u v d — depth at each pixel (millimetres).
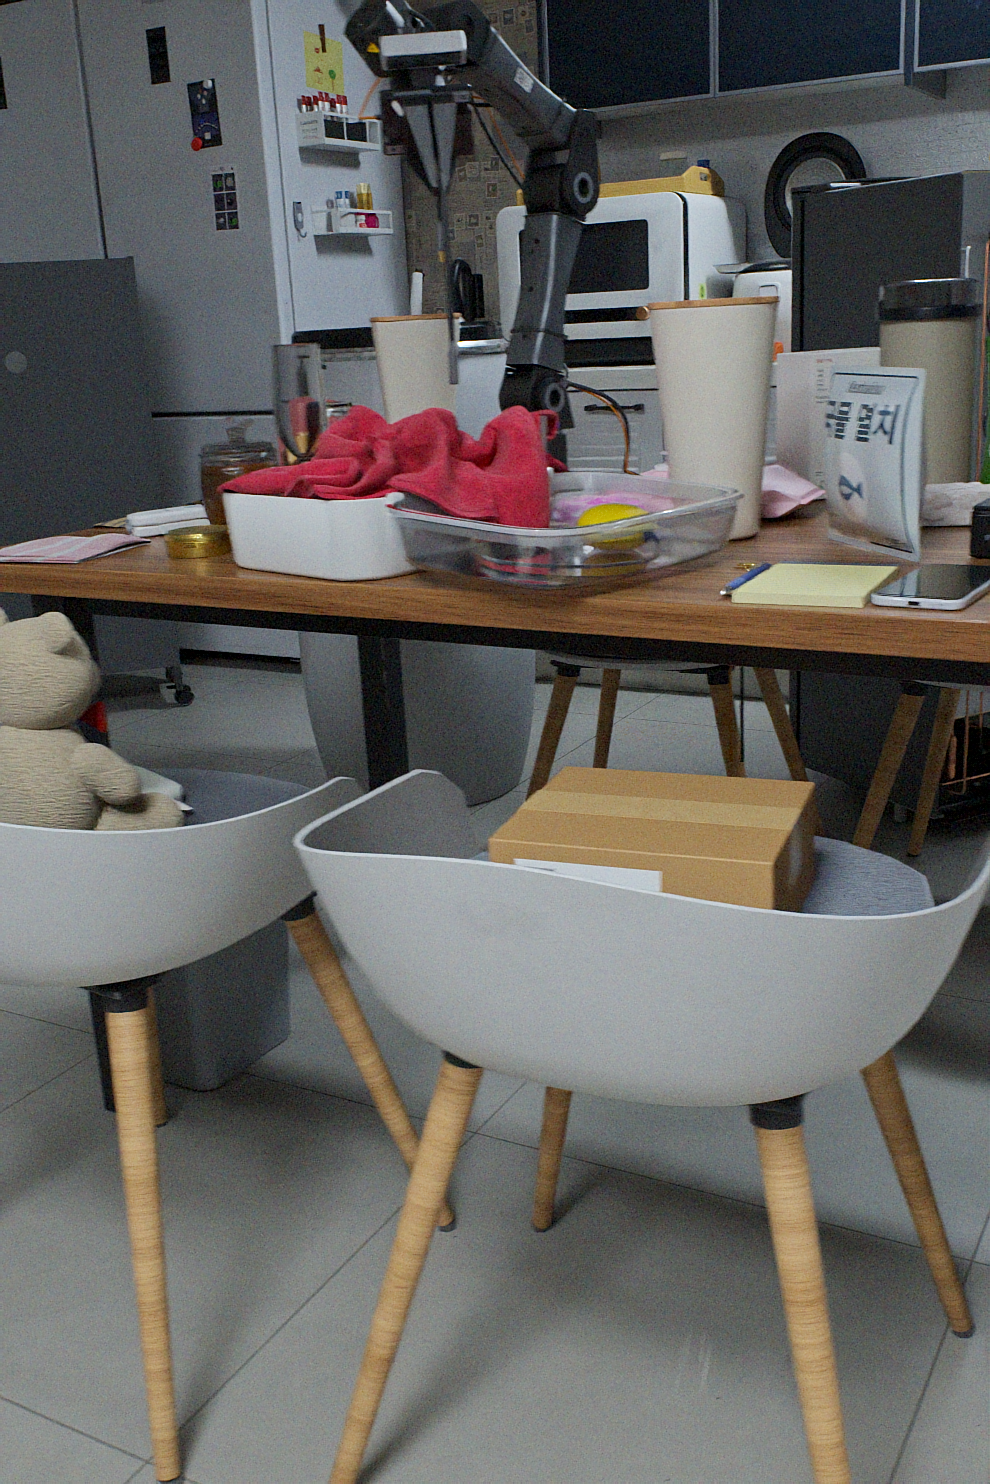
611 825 1132
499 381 2821
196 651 4585
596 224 3599
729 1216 1613
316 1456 1303
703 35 3497
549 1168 1544
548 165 1852
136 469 3685
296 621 1518
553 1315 1469
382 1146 1786
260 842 1245
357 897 999
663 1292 1494
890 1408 1322
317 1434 1329
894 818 2782
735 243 3794
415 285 4126
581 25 3635
